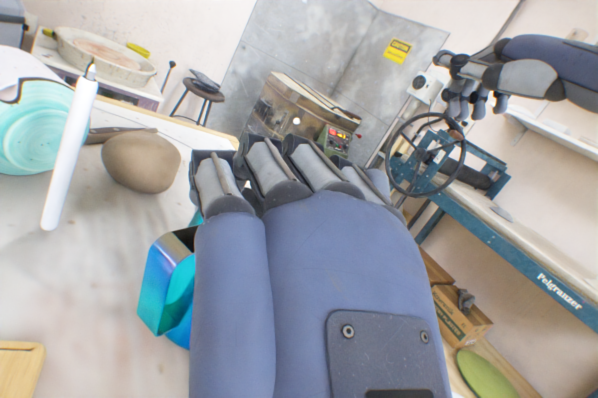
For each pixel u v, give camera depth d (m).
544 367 1.730
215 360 0.074
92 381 0.213
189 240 0.211
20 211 0.295
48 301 0.241
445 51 0.325
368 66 2.956
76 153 0.267
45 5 1.974
